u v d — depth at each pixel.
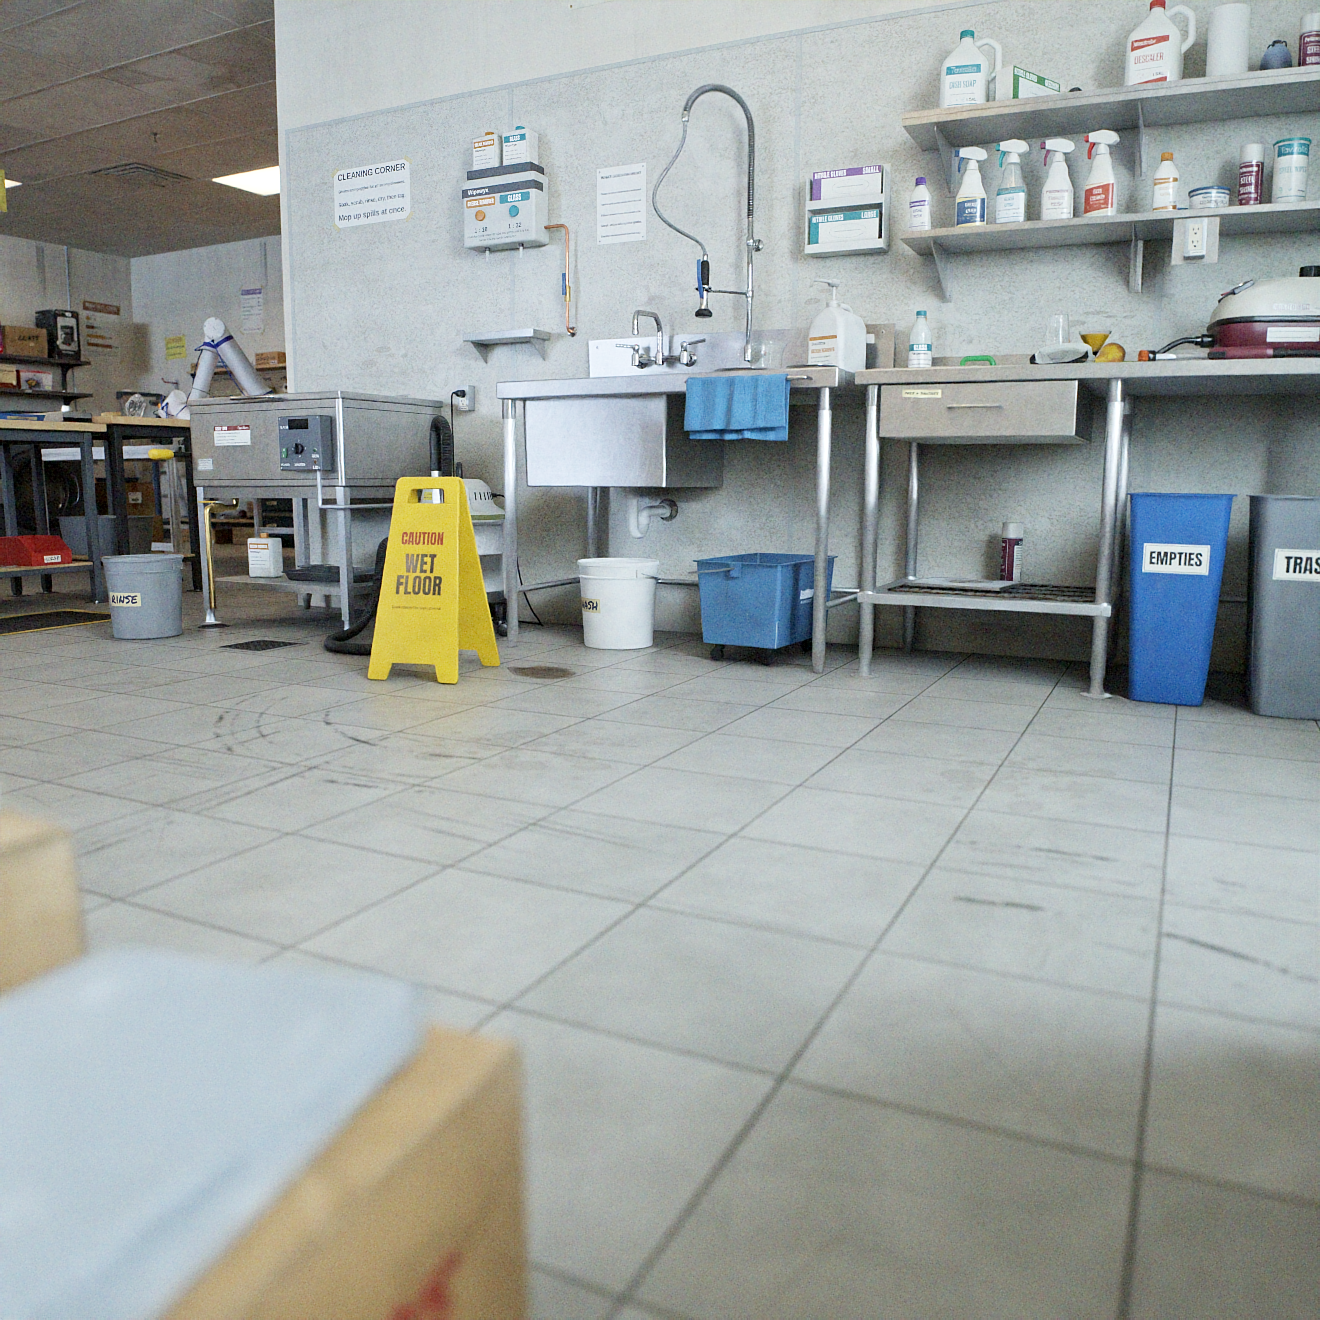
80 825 1.795
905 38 3.460
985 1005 1.193
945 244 3.370
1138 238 3.223
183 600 5.217
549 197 4.128
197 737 2.425
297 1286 0.439
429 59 4.275
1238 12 2.857
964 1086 1.030
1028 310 3.430
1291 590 2.602
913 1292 0.760
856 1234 0.822
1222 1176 0.885
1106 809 1.916
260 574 4.419
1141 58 2.981
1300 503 2.554
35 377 9.457
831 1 3.548
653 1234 0.823
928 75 3.448
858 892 1.528
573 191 4.078
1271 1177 0.881
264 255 9.843
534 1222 0.836
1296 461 3.158
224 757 2.252
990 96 3.375
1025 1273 0.777
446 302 4.411
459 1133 0.558
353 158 4.510
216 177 7.818
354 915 1.436
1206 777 2.124
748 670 3.325
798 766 2.207
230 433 4.148
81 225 9.203
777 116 3.688
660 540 4.145
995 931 1.392
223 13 5.014
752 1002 1.202
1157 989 1.226
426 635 3.107
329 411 3.910
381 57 4.375
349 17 4.416
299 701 2.830
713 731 2.513
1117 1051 1.091
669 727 2.552
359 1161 0.504
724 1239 0.817
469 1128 0.567
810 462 3.833
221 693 2.931
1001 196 3.210
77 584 6.038
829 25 3.557
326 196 4.604
